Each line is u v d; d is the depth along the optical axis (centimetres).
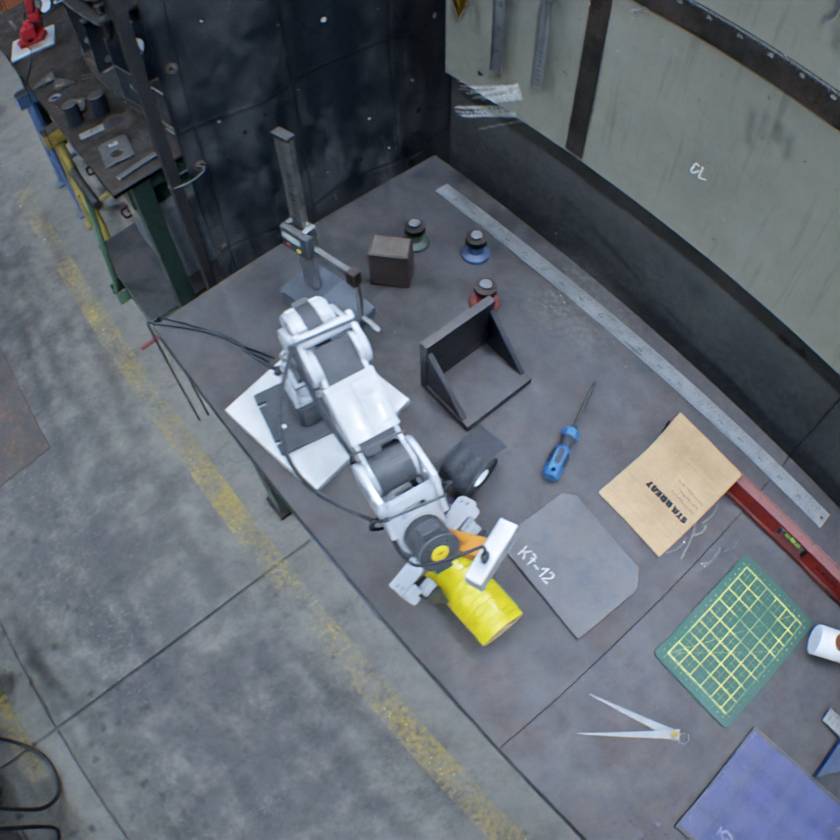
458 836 162.7
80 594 193.8
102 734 174.4
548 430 121.6
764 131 84.7
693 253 118.1
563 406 123.7
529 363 127.9
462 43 123.9
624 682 101.3
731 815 89.3
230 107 133.8
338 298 130.8
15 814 161.0
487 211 145.6
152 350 233.6
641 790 93.2
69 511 206.3
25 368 231.9
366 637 188.7
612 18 92.8
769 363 117.8
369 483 85.5
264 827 163.8
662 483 116.0
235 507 206.9
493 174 152.1
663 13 84.6
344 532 113.7
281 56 132.3
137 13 152.6
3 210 272.4
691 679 100.5
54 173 281.5
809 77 72.8
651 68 93.8
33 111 225.3
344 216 145.6
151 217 166.1
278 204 164.5
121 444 217.1
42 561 198.5
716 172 97.0
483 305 117.9
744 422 121.6
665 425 118.1
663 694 100.1
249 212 162.2
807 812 88.2
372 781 170.2
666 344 129.6
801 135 79.9
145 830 161.9
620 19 91.7
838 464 115.8
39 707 177.1
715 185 98.8
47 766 168.9
